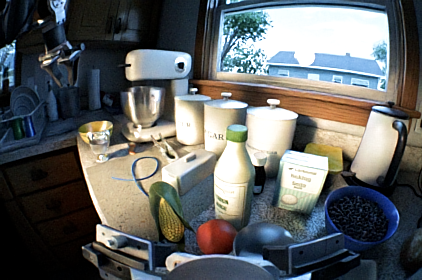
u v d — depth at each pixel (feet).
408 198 0.793
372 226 0.530
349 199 0.812
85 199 1.473
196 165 1.186
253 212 0.946
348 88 1.727
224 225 0.628
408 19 1.000
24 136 0.661
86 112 2.528
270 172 1.335
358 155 1.203
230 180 0.681
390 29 1.294
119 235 0.187
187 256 0.174
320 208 0.956
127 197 0.851
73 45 1.856
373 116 1.103
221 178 0.696
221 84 2.326
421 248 0.216
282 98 1.996
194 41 2.713
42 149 0.883
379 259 0.396
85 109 2.729
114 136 1.758
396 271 0.242
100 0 1.850
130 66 1.610
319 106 1.772
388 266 0.312
